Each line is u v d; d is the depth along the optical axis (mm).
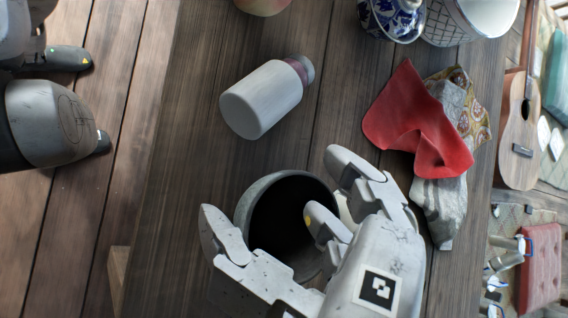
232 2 370
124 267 780
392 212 177
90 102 928
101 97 942
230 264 154
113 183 962
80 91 915
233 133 373
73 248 911
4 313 834
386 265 141
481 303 1136
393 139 519
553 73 1532
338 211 360
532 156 1299
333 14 451
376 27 424
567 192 1766
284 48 409
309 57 430
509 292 1418
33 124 302
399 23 423
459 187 553
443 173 530
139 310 322
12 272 841
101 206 946
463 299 640
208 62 356
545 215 1607
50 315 886
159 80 1027
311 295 150
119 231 972
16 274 846
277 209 390
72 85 904
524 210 1479
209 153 358
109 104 953
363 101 485
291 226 397
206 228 178
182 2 348
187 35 343
